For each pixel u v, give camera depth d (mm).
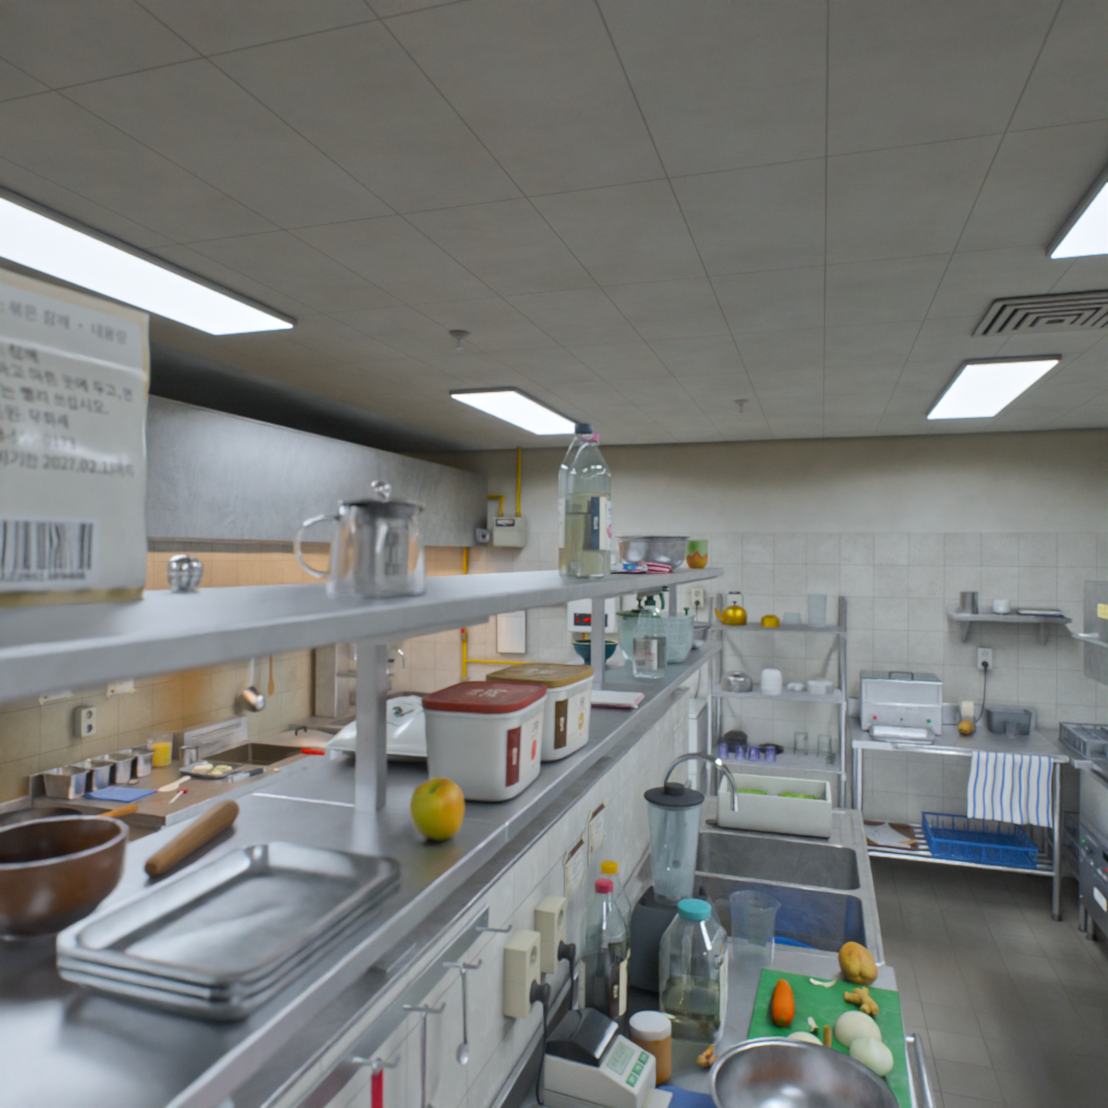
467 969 1288
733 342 2879
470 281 2256
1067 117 1393
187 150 1532
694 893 1945
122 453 809
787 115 1394
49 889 717
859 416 4375
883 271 2152
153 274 2141
